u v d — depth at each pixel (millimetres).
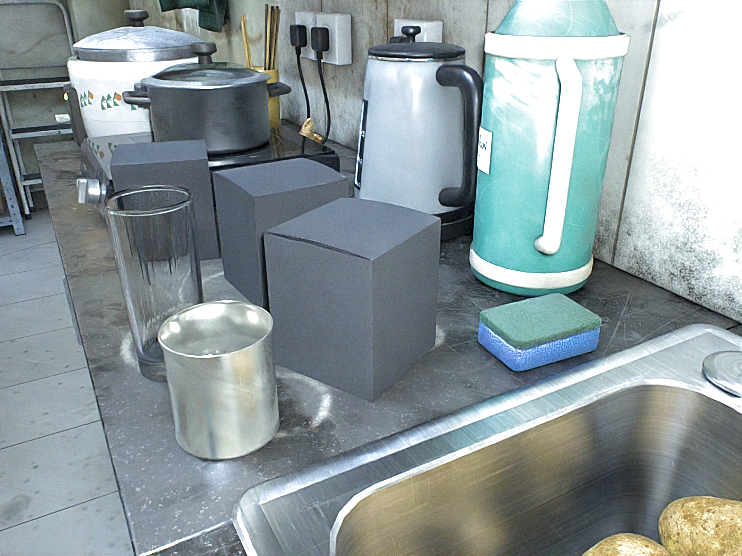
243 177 590
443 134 730
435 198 751
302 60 1314
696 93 565
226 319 449
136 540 354
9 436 1660
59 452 1601
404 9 944
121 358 528
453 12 843
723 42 534
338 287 446
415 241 465
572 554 522
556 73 530
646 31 596
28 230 3071
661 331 563
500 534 464
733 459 466
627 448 509
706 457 486
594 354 529
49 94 3196
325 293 455
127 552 1316
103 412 461
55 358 2007
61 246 758
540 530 488
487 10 784
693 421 488
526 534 480
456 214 775
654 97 603
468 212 799
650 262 647
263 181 580
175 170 666
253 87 893
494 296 628
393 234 458
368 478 393
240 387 395
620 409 489
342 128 1214
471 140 676
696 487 497
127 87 1055
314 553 342
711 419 477
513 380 495
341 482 390
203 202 688
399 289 461
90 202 830
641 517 532
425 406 465
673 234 616
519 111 555
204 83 852
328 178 594
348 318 451
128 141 982
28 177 3141
